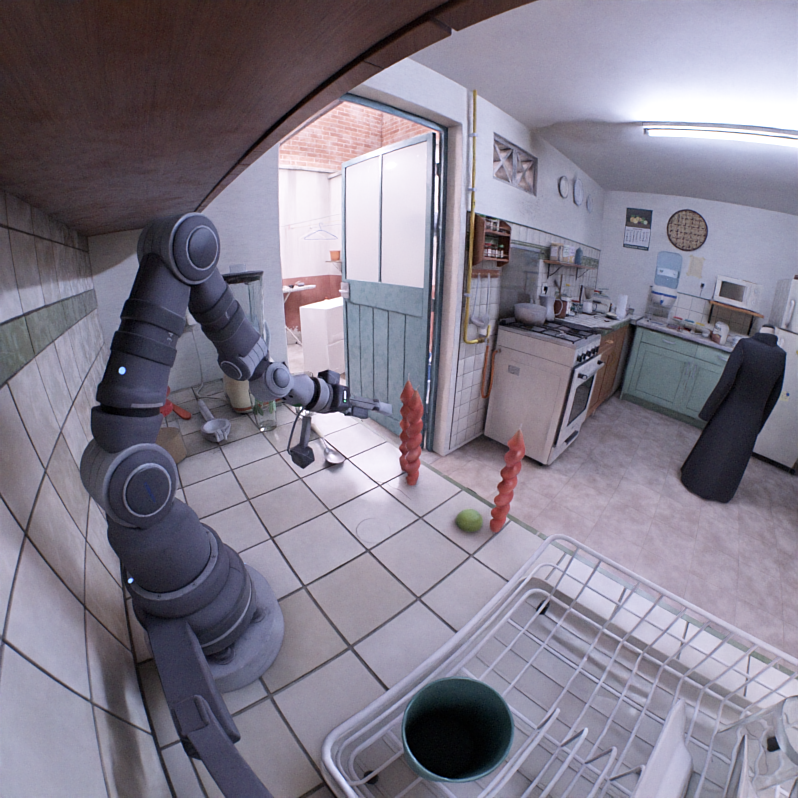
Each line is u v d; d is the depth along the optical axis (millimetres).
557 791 153
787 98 496
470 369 2077
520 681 267
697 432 2422
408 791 169
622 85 940
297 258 4337
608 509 1663
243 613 268
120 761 113
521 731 215
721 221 2065
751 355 1291
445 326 1903
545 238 2236
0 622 92
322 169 4010
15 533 148
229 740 129
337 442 731
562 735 203
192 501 522
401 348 2178
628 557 1325
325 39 122
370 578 412
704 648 245
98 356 645
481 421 2398
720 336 2124
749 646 714
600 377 2426
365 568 428
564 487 1879
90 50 76
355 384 2751
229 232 930
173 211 591
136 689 210
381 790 169
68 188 256
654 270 2783
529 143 1774
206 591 233
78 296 514
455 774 170
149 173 304
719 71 577
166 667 174
